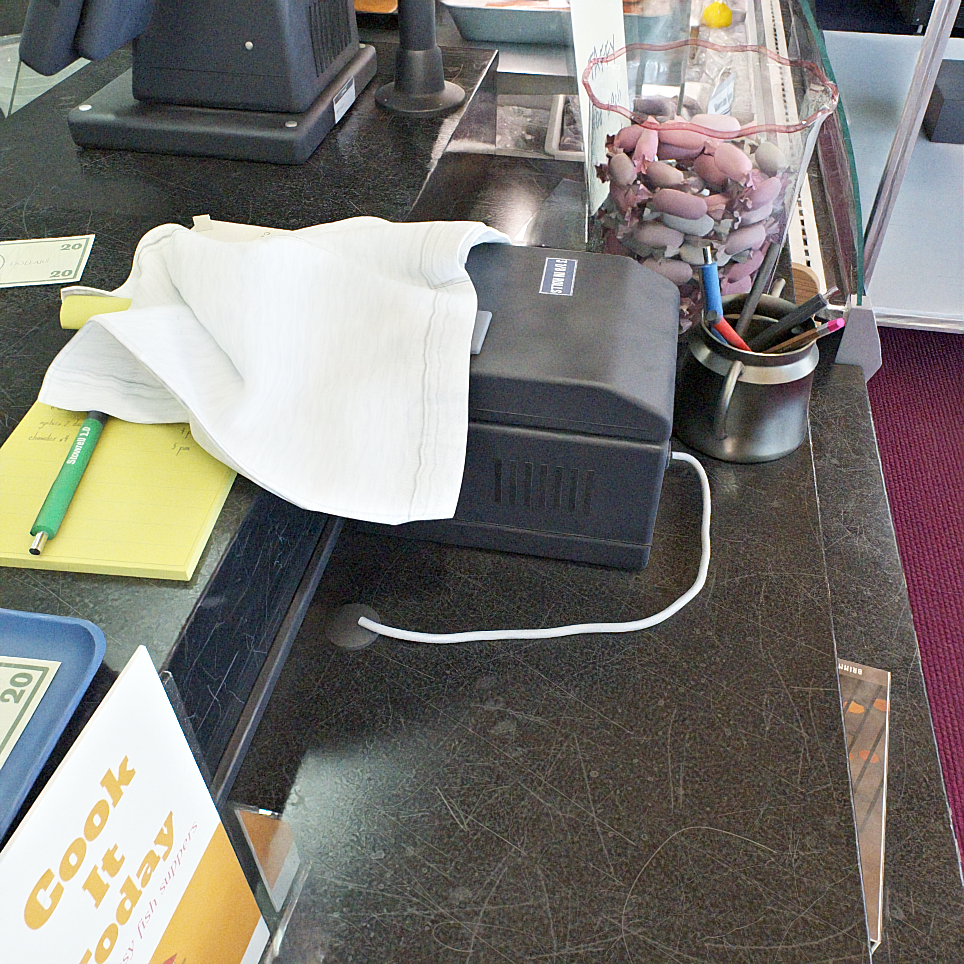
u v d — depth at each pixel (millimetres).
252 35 725
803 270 1006
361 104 866
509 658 536
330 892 435
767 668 531
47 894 248
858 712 757
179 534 439
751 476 654
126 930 292
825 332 588
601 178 732
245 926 387
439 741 495
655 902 432
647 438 508
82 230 680
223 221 691
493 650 540
